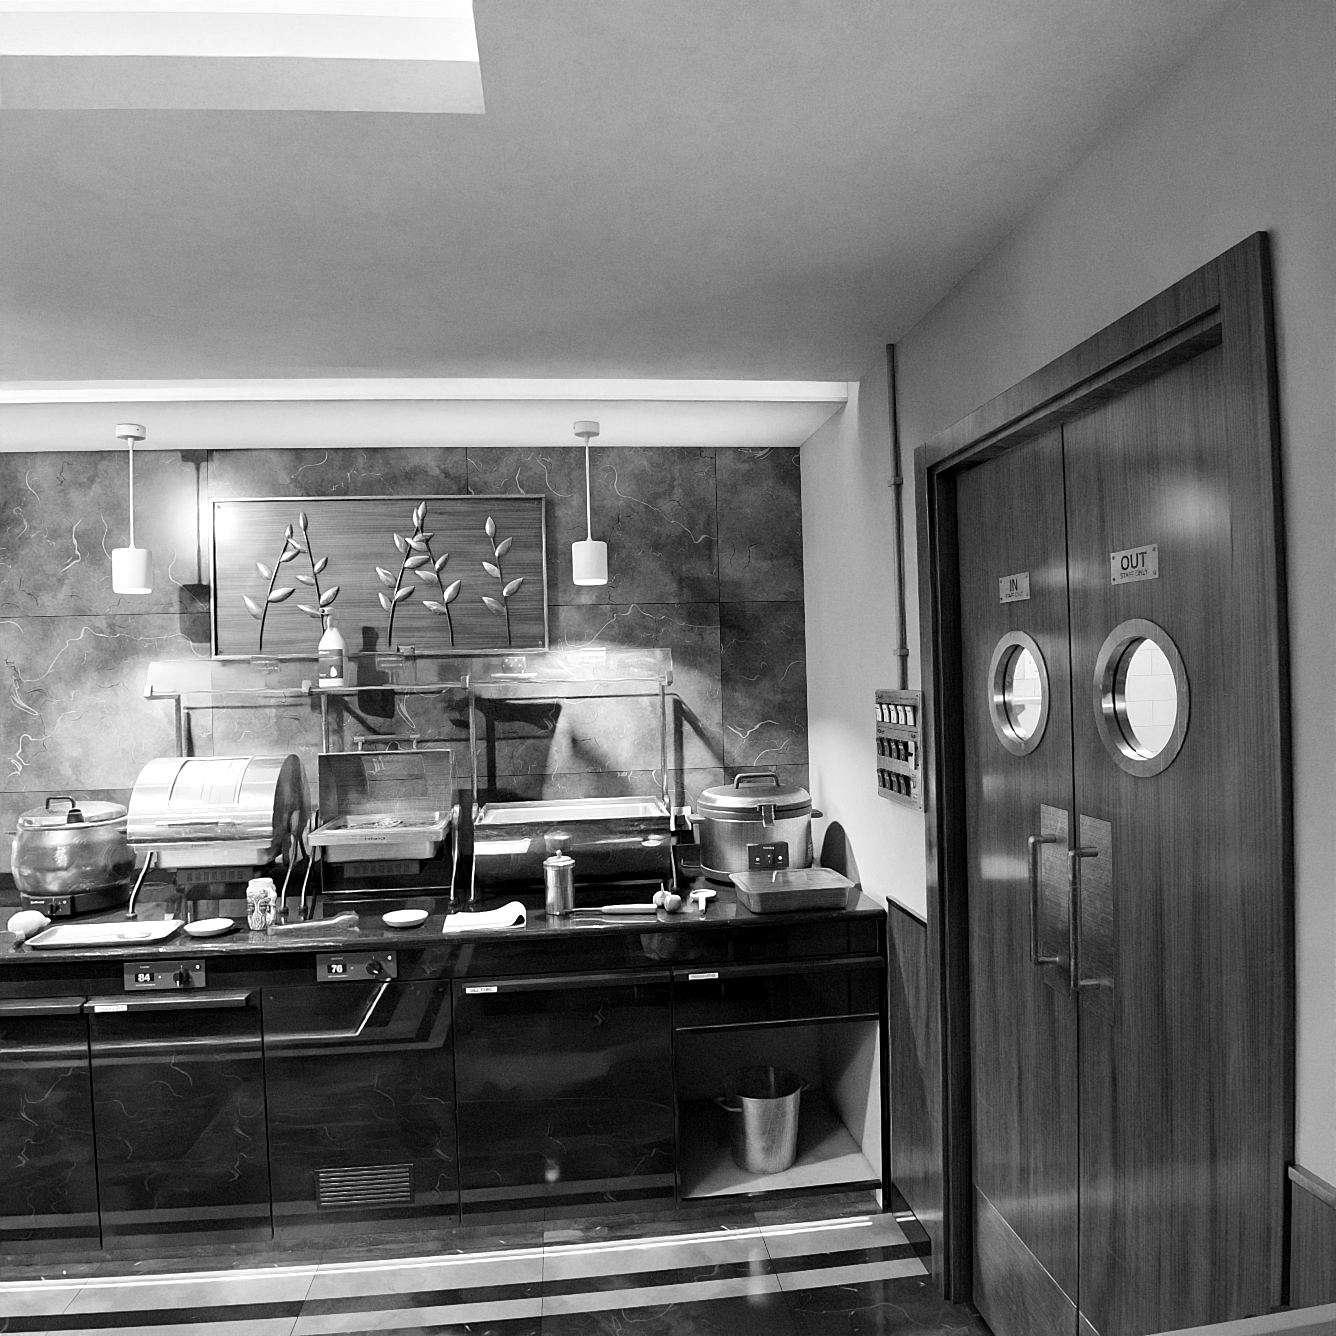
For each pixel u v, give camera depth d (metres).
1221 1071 1.331
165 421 2.857
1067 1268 1.760
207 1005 2.391
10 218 1.623
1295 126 1.091
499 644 3.307
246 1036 2.430
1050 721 1.805
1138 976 1.533
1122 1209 1.579
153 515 3.191
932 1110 2.281
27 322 2.100
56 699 3.147
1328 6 1.027
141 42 1.444
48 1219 2.364
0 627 3.127
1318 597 1.093
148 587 2.891
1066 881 1.755
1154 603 1.473
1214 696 1.338
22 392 2.593
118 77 1.326
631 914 2.635
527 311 2.172
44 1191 2.364
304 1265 2.419
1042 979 1.853
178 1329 2.161
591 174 1.573
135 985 2.395
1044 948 1.841
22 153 1.422
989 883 2.084
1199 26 1.207
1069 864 1.645
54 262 1.807
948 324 2.123
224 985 2.425
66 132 1.375
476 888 3.007
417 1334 2.150
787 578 3.452
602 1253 2.460
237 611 3.203
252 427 2.967
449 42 1.502
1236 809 1.297
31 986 2.367
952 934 2.212
